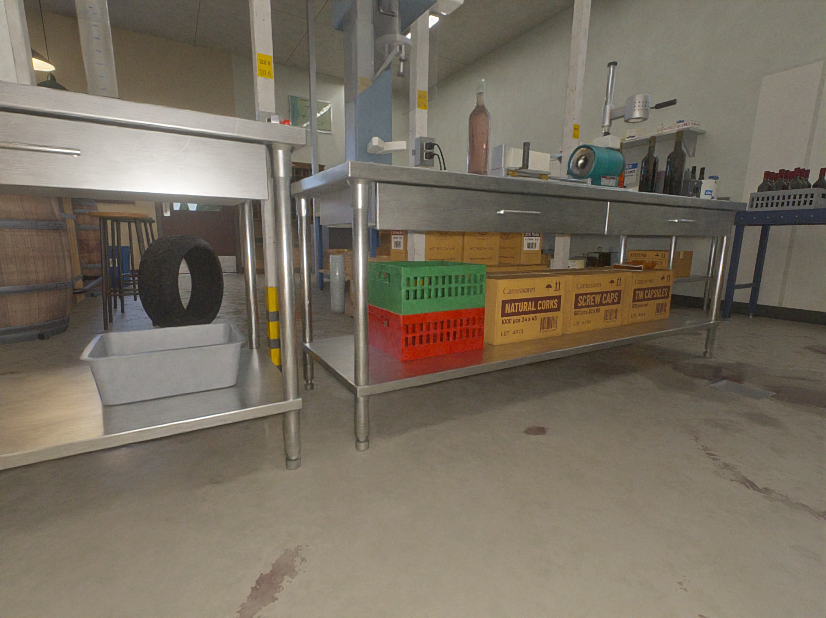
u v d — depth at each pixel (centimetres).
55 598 71.1
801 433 135.0
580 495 100.2
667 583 75.4
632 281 198.6
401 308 135.3
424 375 125.1
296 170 669.8
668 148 390.3
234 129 86.5
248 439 125.2
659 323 207.3
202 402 103.0
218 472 107.9
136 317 303.6
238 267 650.4
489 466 112.1
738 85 341.1
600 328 192.4
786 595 73.7
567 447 122.9
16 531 86.8
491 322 161.1
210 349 107.9
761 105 329.4
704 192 209.6
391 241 249.3
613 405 154.5
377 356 143.9
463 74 639.1
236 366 113.2
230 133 86.2
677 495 101.0
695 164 371.8
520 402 155.8
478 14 486.1
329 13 488.4
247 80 617.0
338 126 695.5
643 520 91.9
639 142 397.1
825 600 73.0
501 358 143.5
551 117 502.5
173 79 572.0
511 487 102.9
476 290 150.6
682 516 93.5
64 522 89.3
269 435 127.8
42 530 87.0
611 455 118.9
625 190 155.5
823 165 301.9
